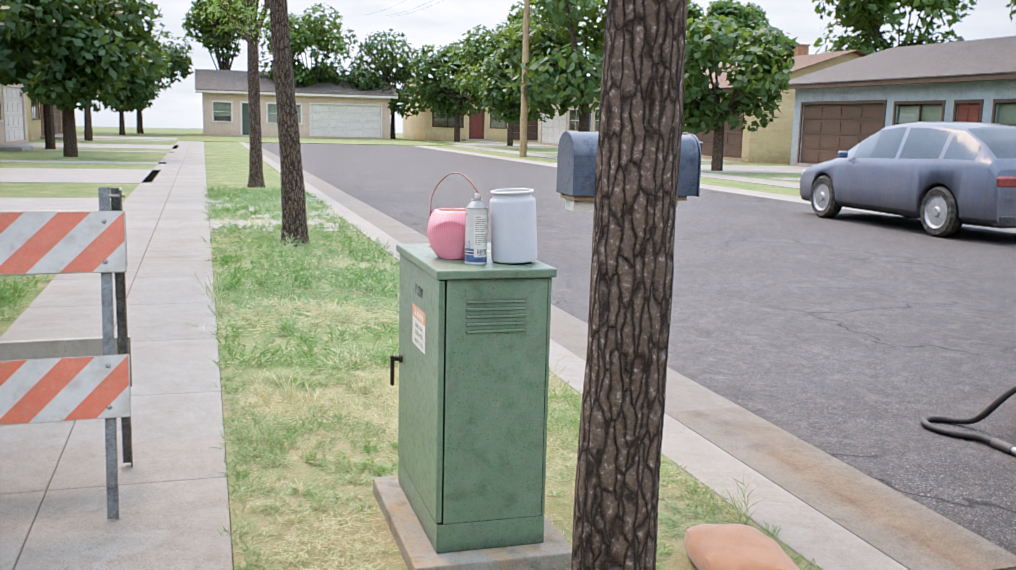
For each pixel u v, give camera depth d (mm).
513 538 3082
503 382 2993
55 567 2953
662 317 2245
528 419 3034
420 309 3150
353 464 3929
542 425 3051
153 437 4154
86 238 3343
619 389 2235
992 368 5808
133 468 3787
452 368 2940
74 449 3986
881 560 3162
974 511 3605
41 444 4037
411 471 3349
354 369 5290
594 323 2249
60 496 3497
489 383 2980
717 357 5910
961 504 3669
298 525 3326
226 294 7418
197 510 3399
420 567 2928
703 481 3792
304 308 7070
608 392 2239
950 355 6119
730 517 3473
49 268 3296
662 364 2269
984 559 3206
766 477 3895
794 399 5033
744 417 4702
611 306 2212
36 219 3299
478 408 2983
